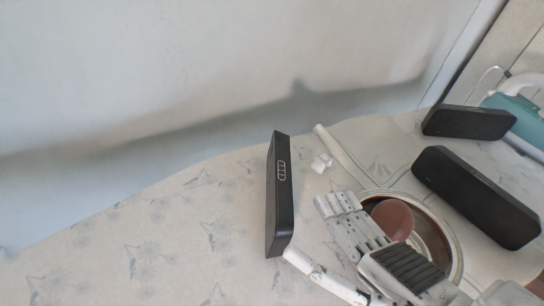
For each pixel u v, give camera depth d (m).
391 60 0.988
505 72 0.827
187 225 0.477
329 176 0.597
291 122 0.967
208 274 0.433
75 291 0.390
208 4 0.621
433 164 0.587
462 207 0.574
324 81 0.914
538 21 0.964
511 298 0.294
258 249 0.471
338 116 1.055
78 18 0.538
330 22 0.784
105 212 0.468
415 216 0.519
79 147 0.699
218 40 0.681
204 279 0.427
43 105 0.606
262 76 0.800
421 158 0.600
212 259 0.448
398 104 1.175
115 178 0.802
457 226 0.565
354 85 0.987
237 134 0.896
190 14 0.618
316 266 0.325
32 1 0.496
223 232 0.480
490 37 1.078
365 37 0.872
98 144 0.716
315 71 0.872
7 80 0.552
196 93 0.745
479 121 0.721
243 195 0.533
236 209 0.512
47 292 0.385
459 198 0.573
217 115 0.817
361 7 0.797
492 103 0.825
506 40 1.041
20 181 0.689
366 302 0.313
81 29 0.551
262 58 0.764
